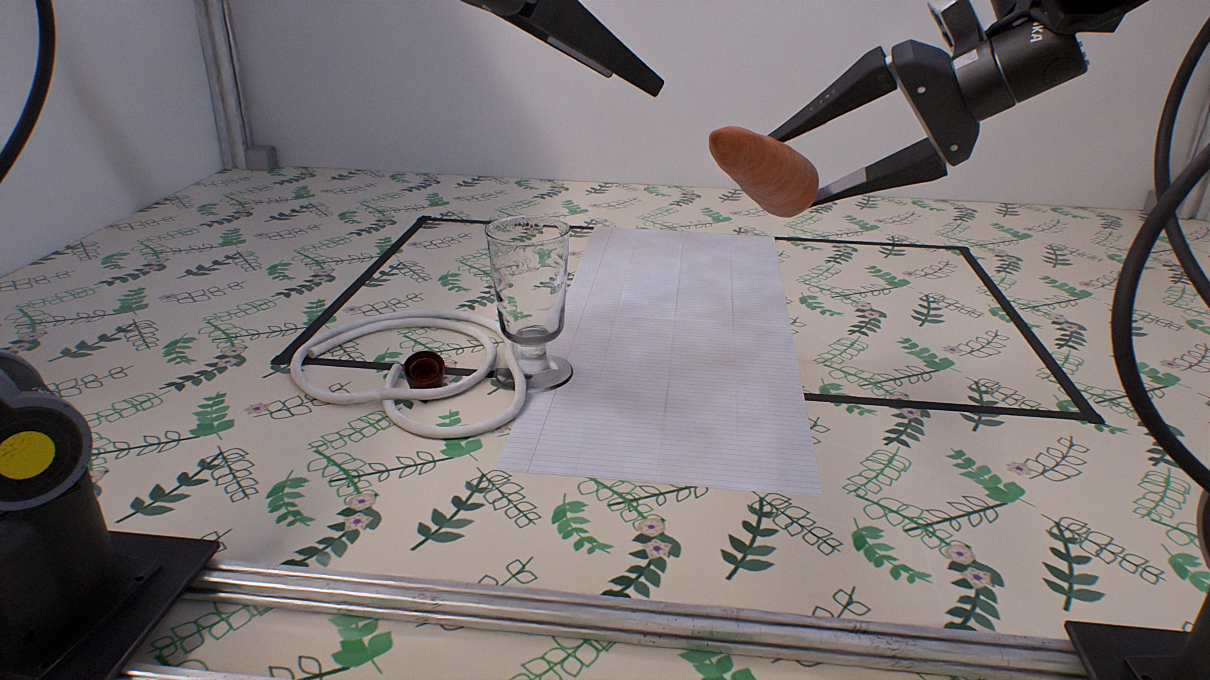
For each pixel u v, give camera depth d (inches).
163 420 28.79
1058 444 28.68
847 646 19.49
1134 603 21.88
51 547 17.94
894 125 53.09
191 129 53.68
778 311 38.14
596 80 53.87
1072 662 19.02
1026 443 28.69
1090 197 53.74
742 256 44.46
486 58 54.02
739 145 23.06
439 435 27.95
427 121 56.28
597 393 31.07
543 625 20.31
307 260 42.60
